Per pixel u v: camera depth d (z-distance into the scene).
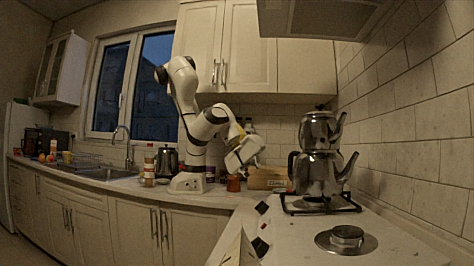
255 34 1.250
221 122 0.785
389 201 0.548
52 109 1.819
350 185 0.908
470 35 0.221
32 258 0.948
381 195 0.606
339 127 0.511
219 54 1.262
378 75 0.662
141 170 1.559
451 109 0.307
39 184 1.080
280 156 1.465
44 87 1.487
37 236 1.052
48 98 1.458
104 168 1.434
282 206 0.546
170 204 0.937
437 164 0.347
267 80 1.214
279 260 0.277
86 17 1.899
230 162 0.837
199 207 0.919
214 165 1.515
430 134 0.382
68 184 1.043
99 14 1.864
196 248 0.899
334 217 0.463
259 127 1.505
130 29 1.793
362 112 0.818
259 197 0.973
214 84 1.244
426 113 0.400
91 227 0.983
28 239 1.149
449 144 0.311
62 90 1.498
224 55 1.257
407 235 0.292
